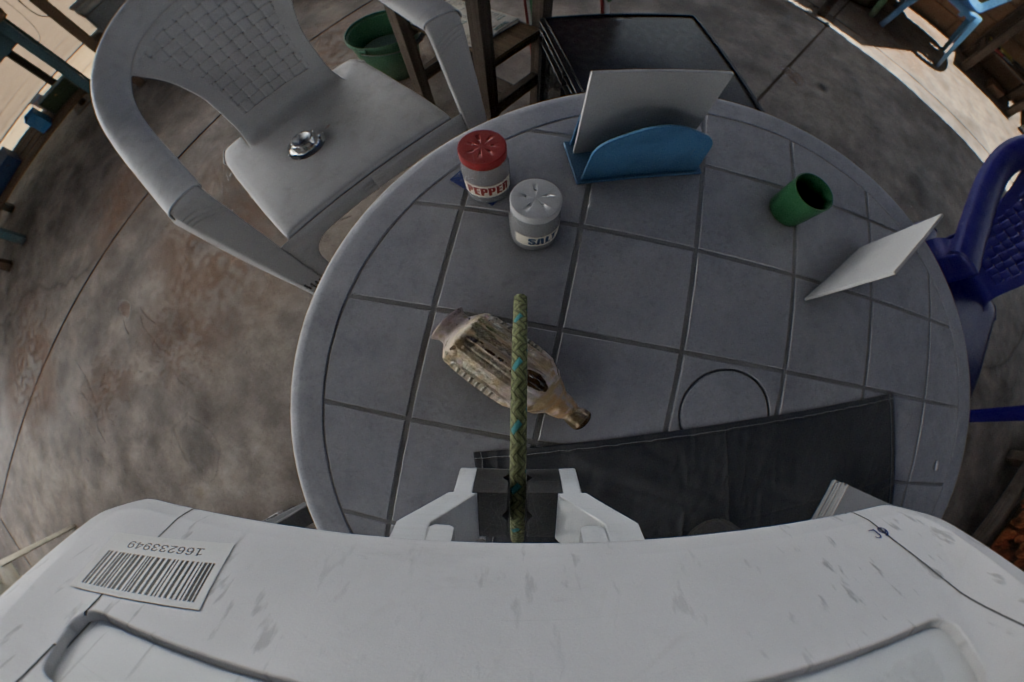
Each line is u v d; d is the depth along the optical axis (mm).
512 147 362
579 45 685
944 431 337
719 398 342
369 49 922
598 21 693
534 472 116
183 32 412
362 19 941
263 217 1094
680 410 344
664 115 301
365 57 974
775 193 358
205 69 498
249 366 1058
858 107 1133
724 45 1149
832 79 1143
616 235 354
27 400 1050
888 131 1125
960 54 1201
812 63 1149
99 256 1094
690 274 352
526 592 58
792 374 345
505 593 58
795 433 338
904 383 342
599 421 342
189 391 1053
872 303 350
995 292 607
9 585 584
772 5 1182
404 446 342
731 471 336
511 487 113
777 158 362
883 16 1205
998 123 1156
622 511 334
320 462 339
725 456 337
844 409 339
